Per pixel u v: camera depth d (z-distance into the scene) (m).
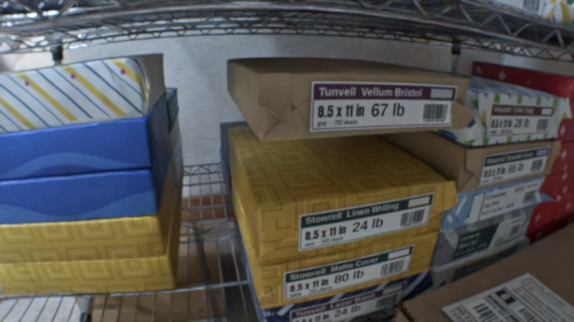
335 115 0.252
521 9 0.280
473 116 0.305
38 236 0.323
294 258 0.295
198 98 0.970
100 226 0.343
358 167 0.352
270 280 0.299
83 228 0.338
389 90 0.258
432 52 1.132
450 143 0.336
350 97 0.250
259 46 0.963
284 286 0.302
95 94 0.298
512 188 0.364
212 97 0.982
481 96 0.292
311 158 0.377
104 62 0.288
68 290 0.365
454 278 0.389
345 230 0.297
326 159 0.374
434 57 1.142
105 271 0.370
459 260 0.388
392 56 1.095
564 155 0.407
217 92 0.980
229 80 0.444
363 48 1.055
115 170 0.336
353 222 0.296
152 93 0.363
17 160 0.292
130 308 0.617
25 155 0.293
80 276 0.363
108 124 0.315
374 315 0.703
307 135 0.254
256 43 0.958
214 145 1.039
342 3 0.335
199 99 0.972
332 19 0.573
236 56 0.956
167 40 0.881
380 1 0.326
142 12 0.185
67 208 0.327
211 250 0.748
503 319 0.259
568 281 0.301
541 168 0.365
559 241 0.376
